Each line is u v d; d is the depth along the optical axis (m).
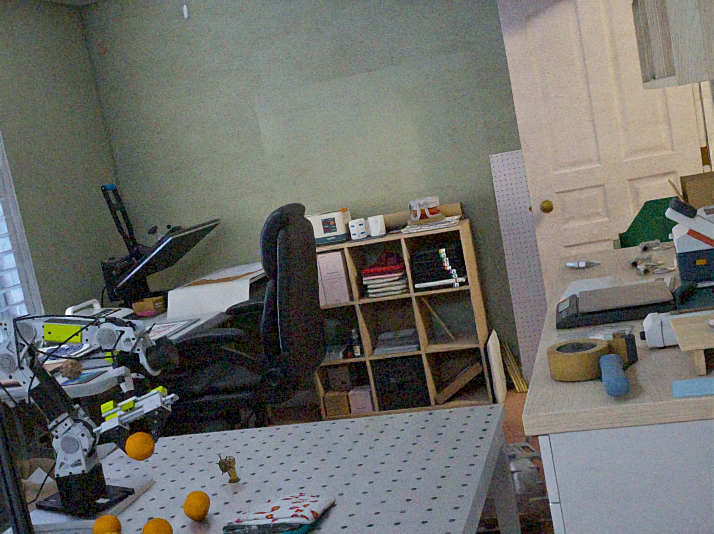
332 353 4.712
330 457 2.086
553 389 1.621
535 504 3.000
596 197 4.332
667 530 1.492
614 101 4.253
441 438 2.071
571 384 1.630
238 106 4.933
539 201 4.360
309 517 1.703
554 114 4.292
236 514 1.854
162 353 1.960
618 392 1.477
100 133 5.095
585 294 2.163
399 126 4.726
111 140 5.166
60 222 4.607
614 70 4.239
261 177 4.973
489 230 4.703
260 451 2.225
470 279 4.442
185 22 4.925
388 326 4.904
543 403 1.556
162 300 4.638
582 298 2.126
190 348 3.637
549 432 1.510
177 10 4.924
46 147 4.586
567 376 1.638
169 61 4.989
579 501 1.522
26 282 4.198
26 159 4.414
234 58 4.890
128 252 5.197
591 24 4.210
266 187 4.976
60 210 4.622
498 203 4.635
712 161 4.269
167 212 5.157
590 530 1.526
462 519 1.629
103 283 4.903
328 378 4.920
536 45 4.257
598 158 4.306
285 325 3.617
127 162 5.165
